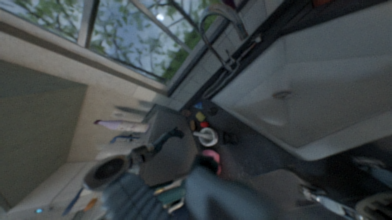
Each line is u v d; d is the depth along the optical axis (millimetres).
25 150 332
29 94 238
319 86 356
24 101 238
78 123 535
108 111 539
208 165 129
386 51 271
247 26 436
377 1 216
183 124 592
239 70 483
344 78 317
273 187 631
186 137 469
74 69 360
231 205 59
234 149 263
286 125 368
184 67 620
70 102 379
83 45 421
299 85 409
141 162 180
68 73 363
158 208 129
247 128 268
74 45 399
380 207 283
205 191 72
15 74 268
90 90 430
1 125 227
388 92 244
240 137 269
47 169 549
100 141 703
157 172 239
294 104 385
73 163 769
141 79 589
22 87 244
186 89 592
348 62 331
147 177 217
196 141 417
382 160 424
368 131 146
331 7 271
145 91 514
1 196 370
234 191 65
